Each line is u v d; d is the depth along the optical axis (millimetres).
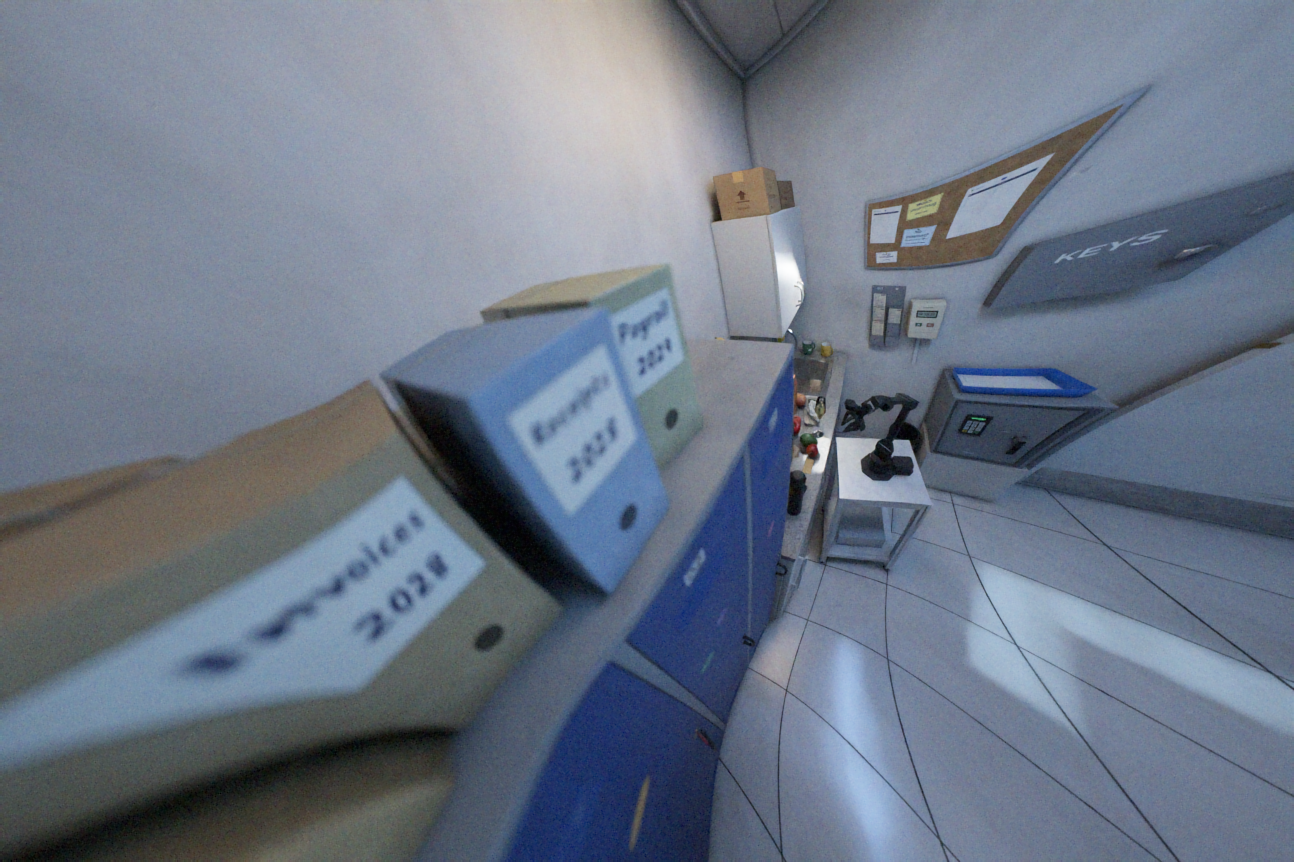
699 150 1195
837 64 1284
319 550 124
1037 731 1112
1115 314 1323
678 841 581
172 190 325
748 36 1216
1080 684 1181
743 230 1280
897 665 1224
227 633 115
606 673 239
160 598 104
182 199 327
